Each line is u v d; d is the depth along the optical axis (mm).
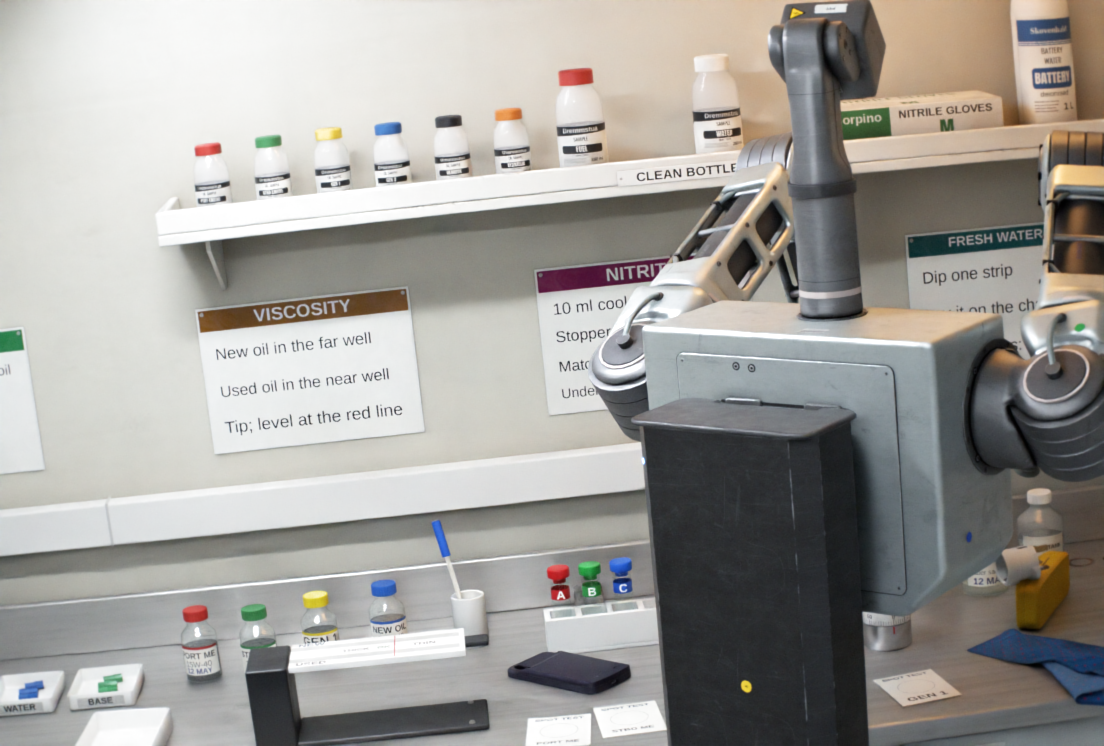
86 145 2816
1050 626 2669
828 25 1977
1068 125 2711
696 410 1984
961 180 2893
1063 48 2745
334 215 2686
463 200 2690
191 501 2893
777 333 1995
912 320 1991
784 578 1904
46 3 2771
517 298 2894
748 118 2859
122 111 2809
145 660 2899
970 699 2457
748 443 1895
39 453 2899
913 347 1898
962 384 1932
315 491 2899
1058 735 2456
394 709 2605
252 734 2583
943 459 1914
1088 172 2120
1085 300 1963
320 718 2596
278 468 2926
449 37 2813
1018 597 2650
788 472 1874
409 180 2740
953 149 2710
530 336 2906
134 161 2824
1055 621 2685
